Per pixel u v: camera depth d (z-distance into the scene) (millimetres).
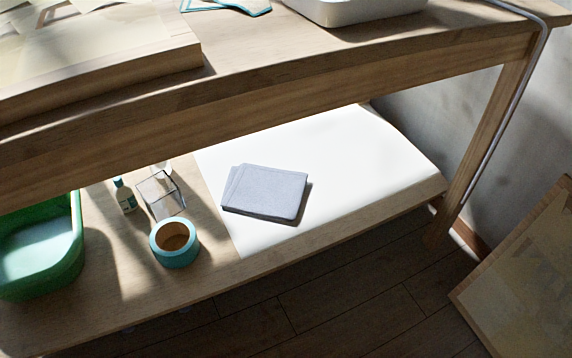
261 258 737
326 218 810
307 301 887
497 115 643
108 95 277
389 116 1190
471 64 491
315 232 783
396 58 413
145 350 784
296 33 354
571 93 588
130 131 321
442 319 840
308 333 827
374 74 415
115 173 344
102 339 794
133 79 283
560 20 473
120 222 794
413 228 1046
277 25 368
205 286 689
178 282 693
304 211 824
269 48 329
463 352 774
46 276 570
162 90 280
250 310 869
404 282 920
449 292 893
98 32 314
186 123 345
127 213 813
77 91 266
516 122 735
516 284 716
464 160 765
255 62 310
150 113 285
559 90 611
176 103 290
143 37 299
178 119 337
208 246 755
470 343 789
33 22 351
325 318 854
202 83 290
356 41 343
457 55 462
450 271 938
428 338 806
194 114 342
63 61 274
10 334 584
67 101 267
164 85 285
